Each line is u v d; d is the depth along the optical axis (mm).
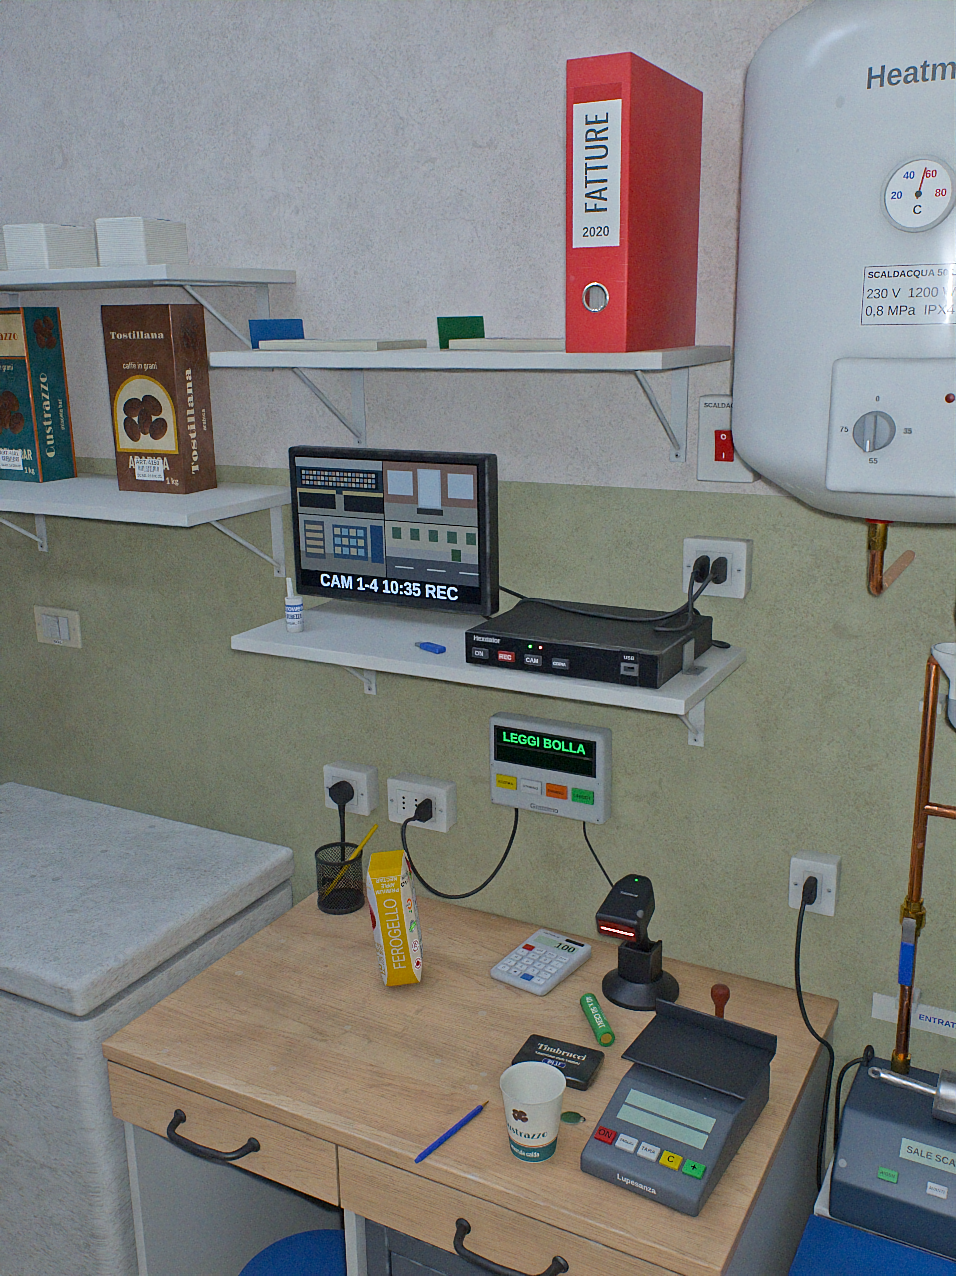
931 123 1037
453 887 2054
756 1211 1416
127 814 2233
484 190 1727
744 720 1727
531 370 1758
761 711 1711
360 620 1887
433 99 1732
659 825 1834
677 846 1828
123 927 1817
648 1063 1480
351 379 1907
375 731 2056
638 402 1691
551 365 1451
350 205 1838
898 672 1606
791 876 1705
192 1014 1746
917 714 1607
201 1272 1912
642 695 1497
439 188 1760
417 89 1740
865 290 1096
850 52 1064
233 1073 1608
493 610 1777
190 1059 1641
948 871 1637
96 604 2309
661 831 1835
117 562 2256
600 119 1330
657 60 1569
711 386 1636
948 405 1071
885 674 1615
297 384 1964
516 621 1663
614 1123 1432
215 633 2180
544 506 1800
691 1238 1311
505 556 1852
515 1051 1645
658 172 1418
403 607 1967
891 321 1089
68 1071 1722
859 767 1662
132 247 1798
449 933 1961
